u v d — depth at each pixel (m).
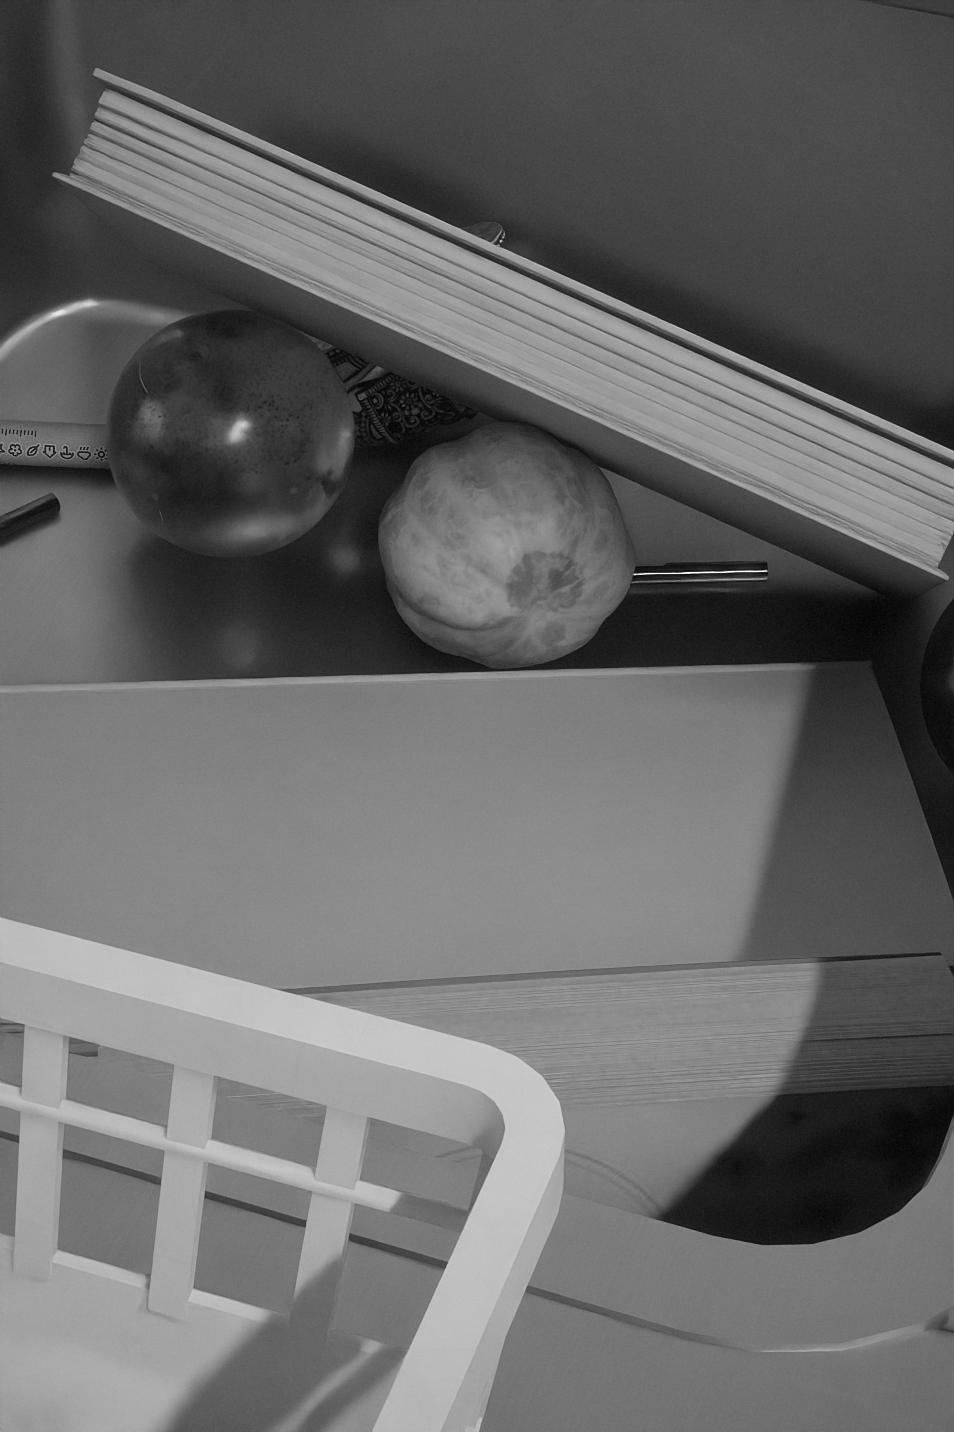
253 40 0.978
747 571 0.961
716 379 0.808
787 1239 0.700
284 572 0.967
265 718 0.874
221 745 0.860
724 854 0.807
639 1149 0.680
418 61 0.962
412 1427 0.423
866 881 0.795
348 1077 0.472
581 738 0.862
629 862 0.804
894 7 0.898
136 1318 0.518
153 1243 0.552
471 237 0.807
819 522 0.806
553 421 0.869
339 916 0.783
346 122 0.985
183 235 0.815
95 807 0.831
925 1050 0.681
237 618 0.952
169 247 0.873
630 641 0.946
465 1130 0.471
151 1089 0.575
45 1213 0.511
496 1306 0.438
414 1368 0.429
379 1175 0.561
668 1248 0.550
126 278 1.052
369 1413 0.512
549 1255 0.549
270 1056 0.475
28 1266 0.519
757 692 0.885
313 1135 0.568
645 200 0.965
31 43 0.994
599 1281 0.545
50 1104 0.499
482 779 0.842
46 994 0.483
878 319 0.963
